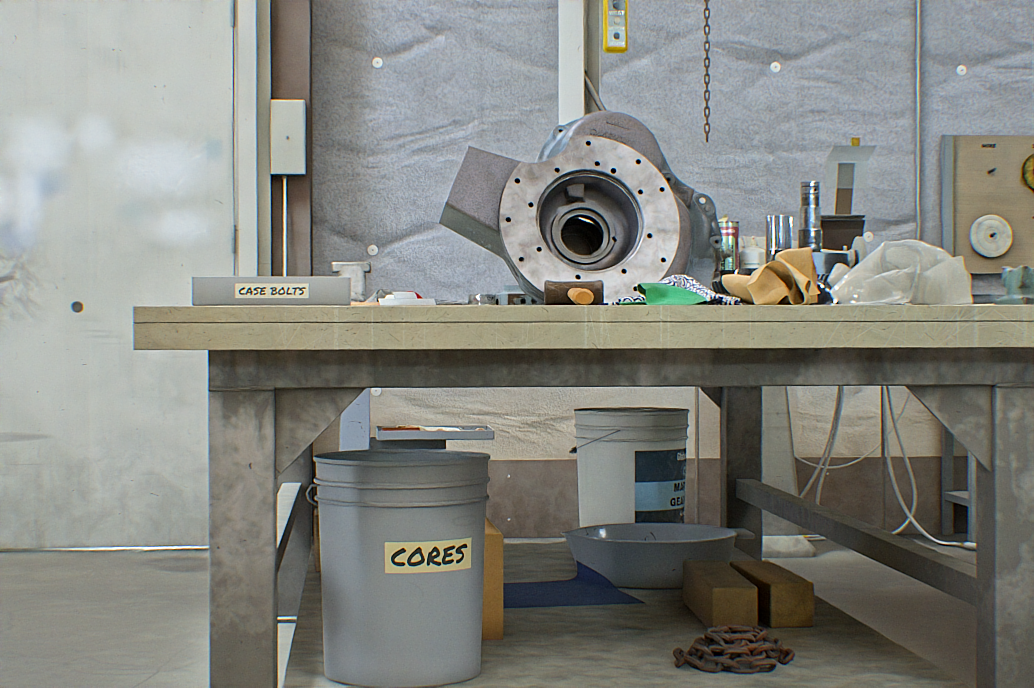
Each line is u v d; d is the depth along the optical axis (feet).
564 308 9.048
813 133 22.884
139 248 21.275
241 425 9.251
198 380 21.340
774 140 22.846
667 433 15.385
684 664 10.598
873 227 23.033
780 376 9.471
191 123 21.312
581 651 11.025
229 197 21.354
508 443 22.601
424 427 20.239
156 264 21.292
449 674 10.004
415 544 9.886
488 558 11.410
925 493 22.964
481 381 9.347
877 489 22.915
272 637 9.273
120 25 21.239
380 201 22.457
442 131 22.520
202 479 21.352
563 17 16.767
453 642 10.012
